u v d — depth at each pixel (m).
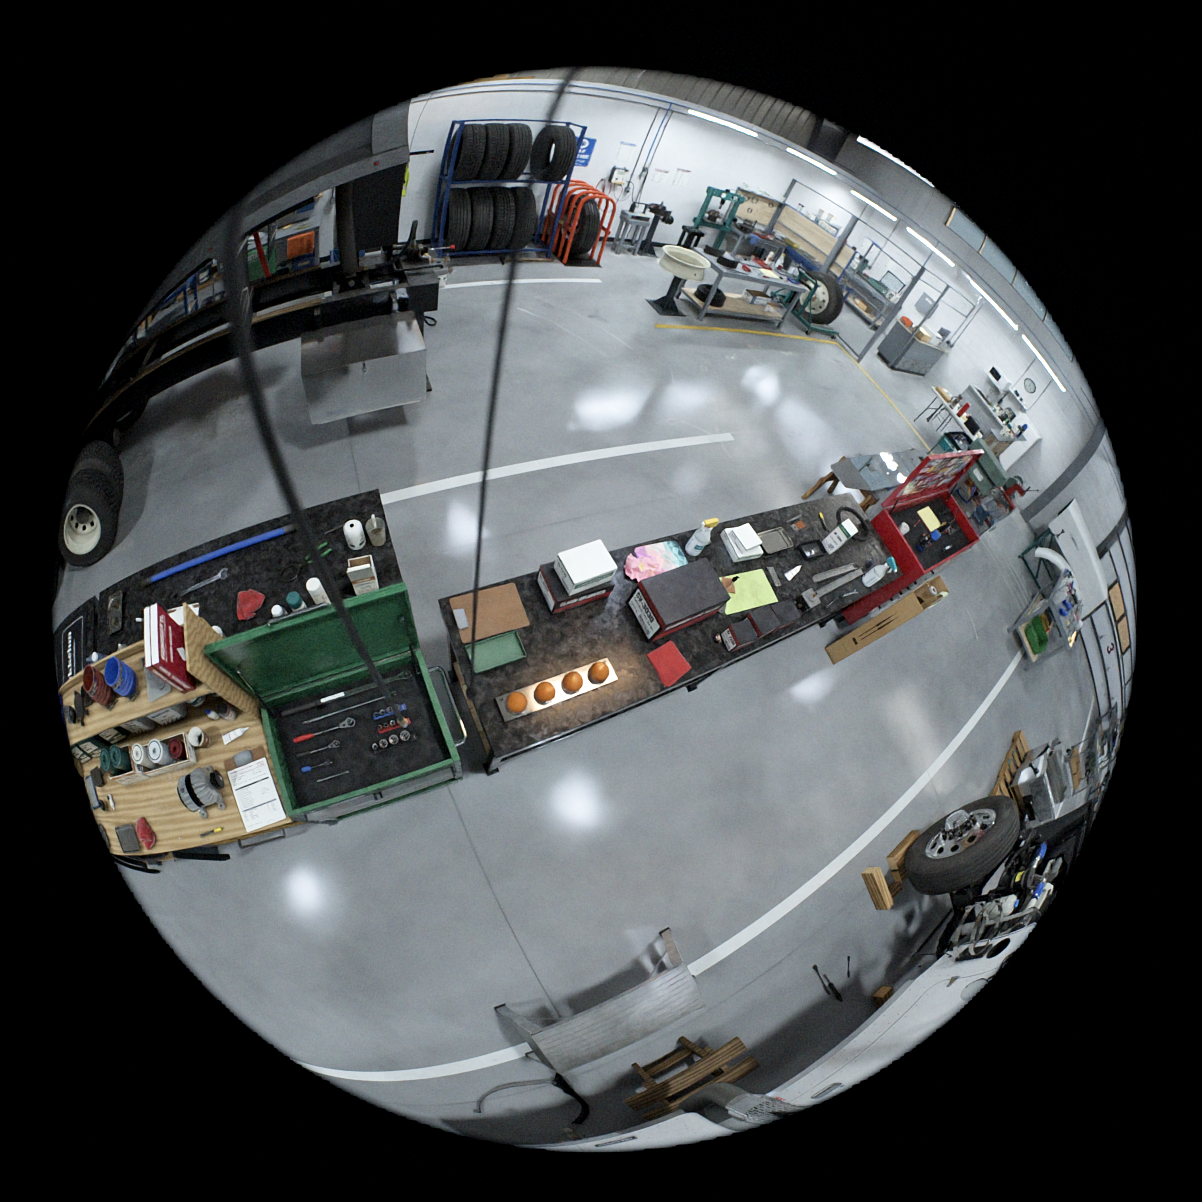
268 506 3.090
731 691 3.381
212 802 1.426
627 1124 1.691
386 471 3.483
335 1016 1.749
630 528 3.803
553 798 2.760
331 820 2.278
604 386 4.560
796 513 2.977
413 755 1.878
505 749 1.895
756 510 4.288
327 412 2.927
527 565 3.422
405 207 4.642
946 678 4.069
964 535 3.627
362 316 2.989
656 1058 2.071
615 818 2.792
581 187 4.956
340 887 2.190
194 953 1.495
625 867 2.665
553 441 4.031
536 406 4.188
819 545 2.884
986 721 4.000
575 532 3.653
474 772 2.713
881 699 3.714
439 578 3.207
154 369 2.084
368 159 1.351
